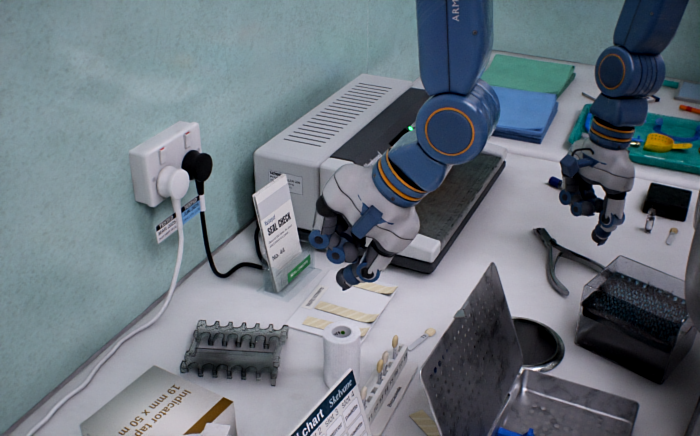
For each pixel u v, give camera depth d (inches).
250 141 48.69
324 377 37.25
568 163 40.48
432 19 26.36
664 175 57.01
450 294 43.87
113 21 34.97
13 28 29.82
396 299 43.45
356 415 31.54
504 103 66.21
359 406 31.71
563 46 79.14
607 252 47.71
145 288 41.95
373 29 62.31
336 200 31.11
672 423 34.93
